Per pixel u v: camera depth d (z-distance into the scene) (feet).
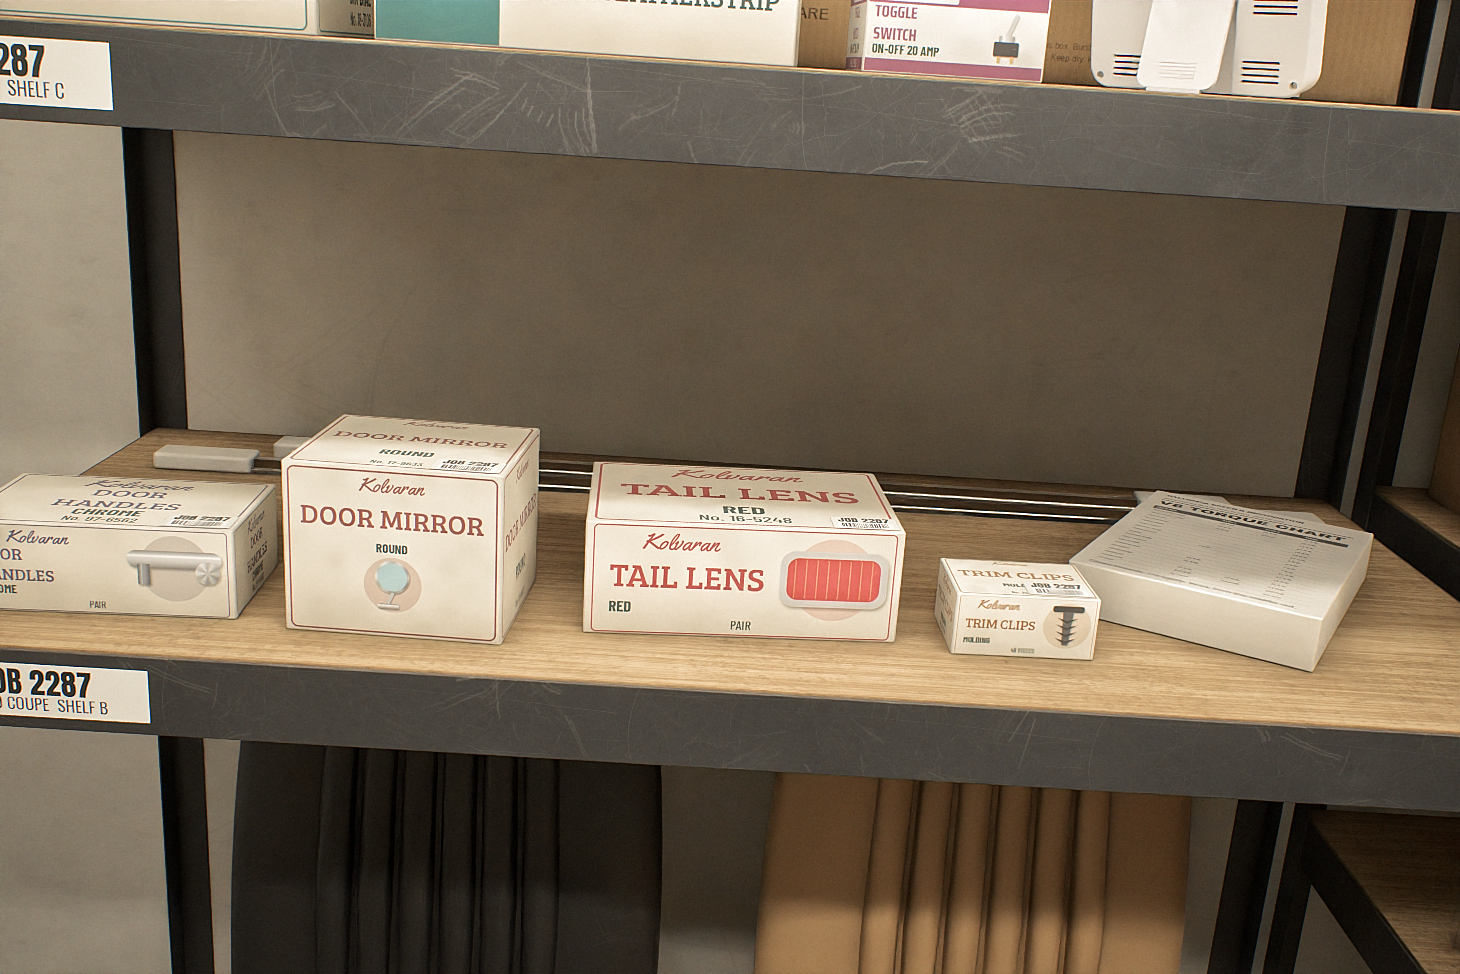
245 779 4.949
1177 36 3.111
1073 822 4.903
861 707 3.263
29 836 5.582
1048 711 3.265
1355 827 5.369
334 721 3.280
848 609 3.546
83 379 5.057
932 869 4.852
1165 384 5.042
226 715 3.277
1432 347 4.999
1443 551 4.519
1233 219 4.876
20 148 4.829
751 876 5.616
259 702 3.268
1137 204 4.863
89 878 5.634
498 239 4.908
